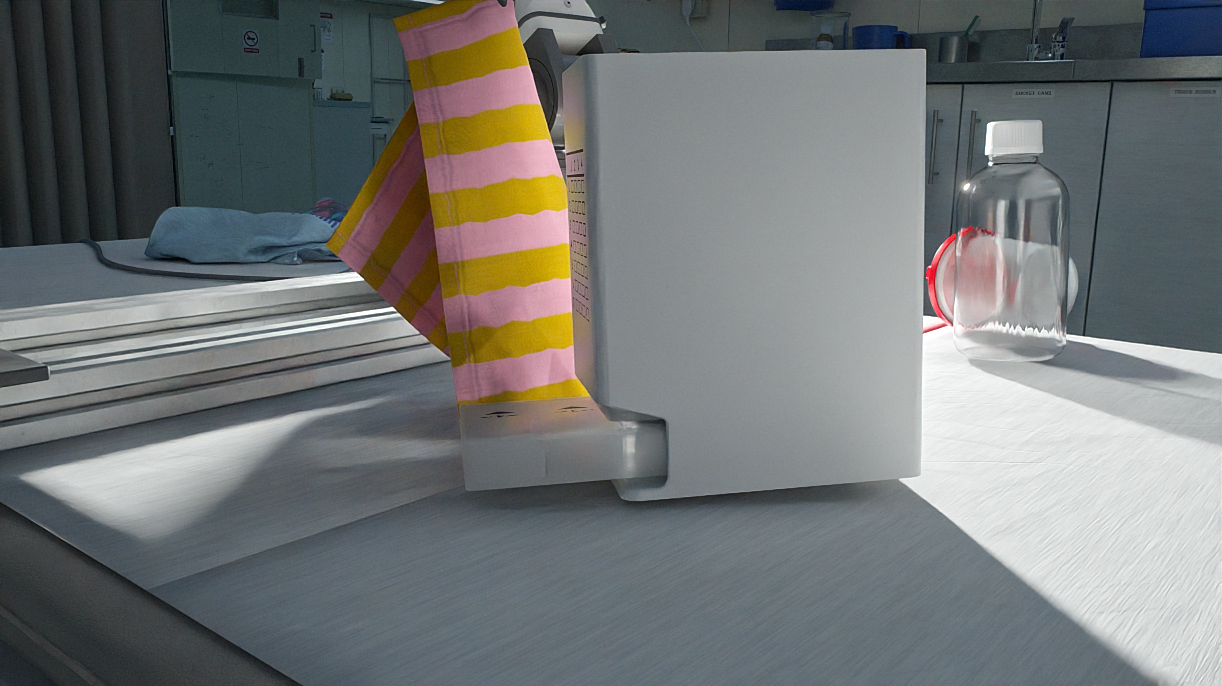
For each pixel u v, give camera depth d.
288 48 6.539
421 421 0.461
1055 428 0.468
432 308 0.467
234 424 0.451
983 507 0.366
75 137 2.723
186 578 0.298
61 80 2.689
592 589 0.295
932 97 2.281
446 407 0.485
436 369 0.561
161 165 2.997
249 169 6.564
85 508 0.350
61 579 0.308
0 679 0.347
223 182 6.434
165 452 0.411
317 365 0.516
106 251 1.056
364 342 0.535
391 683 0.243
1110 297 2.116
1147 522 0.348
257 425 0.450
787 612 0.283
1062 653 0.257
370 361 0.539
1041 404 0.510
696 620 0.277
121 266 0.919
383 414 0.471
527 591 0.293
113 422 0.440
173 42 5.996
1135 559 0.316
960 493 0.380
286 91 6.698
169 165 3.016
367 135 7.354
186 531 0.332
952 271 0.690
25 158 2.678
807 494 0.376
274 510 0.351
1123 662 0.251
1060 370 0.587
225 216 1.047
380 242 0.430
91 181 2.804
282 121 6.705
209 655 0.261
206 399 0.471
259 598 0.286
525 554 0.318
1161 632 0.266
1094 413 0.495
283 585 0.294
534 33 0.682
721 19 3.197
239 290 0.631
